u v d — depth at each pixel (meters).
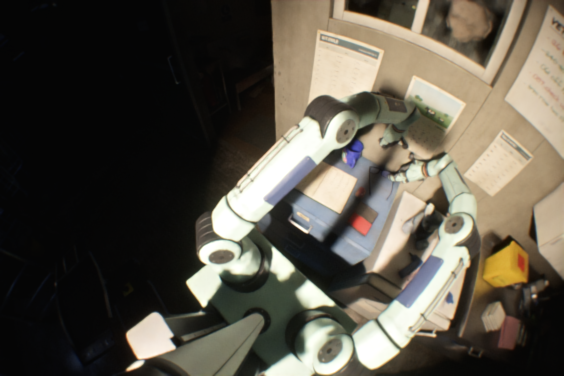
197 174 2.156
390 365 0.972
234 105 2.875
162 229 1.790
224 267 0.490
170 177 2.155
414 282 0.315
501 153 0.433
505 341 0.294
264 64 2.800
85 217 1.879
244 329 0.245
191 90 1.697
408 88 0.611
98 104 2.949
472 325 0.445
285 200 0.900
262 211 0.430
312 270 1.528
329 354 0.304
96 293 0.785
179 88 1.776
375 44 0.582
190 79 1.714
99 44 2.851
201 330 0.341
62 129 3.314
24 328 0.857
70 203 2.010
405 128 0.564
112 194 2.062
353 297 0.999
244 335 0.219
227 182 2.073
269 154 0.416
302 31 0.733
